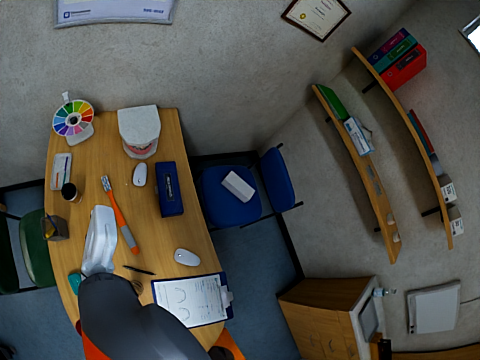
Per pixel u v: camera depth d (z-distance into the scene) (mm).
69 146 534
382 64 642
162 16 422
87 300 125
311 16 592
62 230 382
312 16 592
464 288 374
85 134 582
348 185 1171
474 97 361
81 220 476
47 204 402
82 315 108
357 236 1131
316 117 1312
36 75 281
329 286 1204
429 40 485
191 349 132
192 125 1139
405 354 548
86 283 148
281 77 985
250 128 1475
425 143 574
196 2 424
